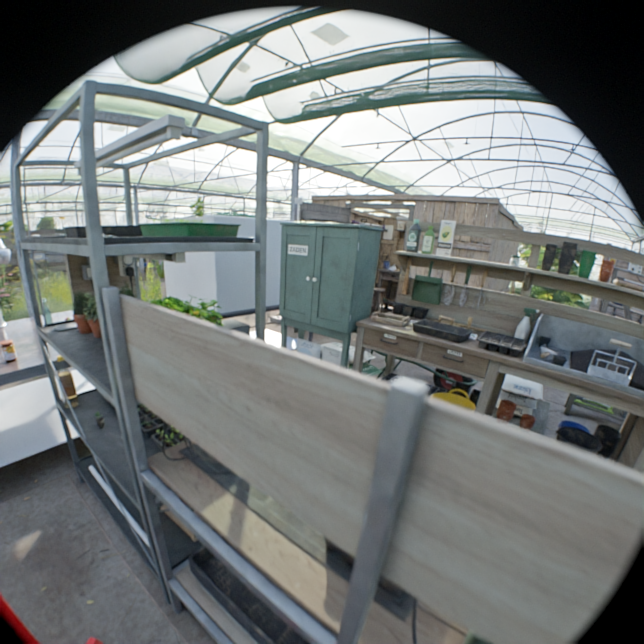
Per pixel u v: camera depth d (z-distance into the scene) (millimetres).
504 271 2219
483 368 1958
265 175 1030
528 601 310
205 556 1186
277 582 657
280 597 641
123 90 639
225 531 765
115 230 1409
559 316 2068
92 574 1398
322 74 1259
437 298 2574
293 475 512
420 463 356
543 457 270
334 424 423
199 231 1008
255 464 575
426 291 2619
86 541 1559
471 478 321
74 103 640
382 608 609
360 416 391
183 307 1238
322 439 445
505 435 287
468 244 3991
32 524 1602
